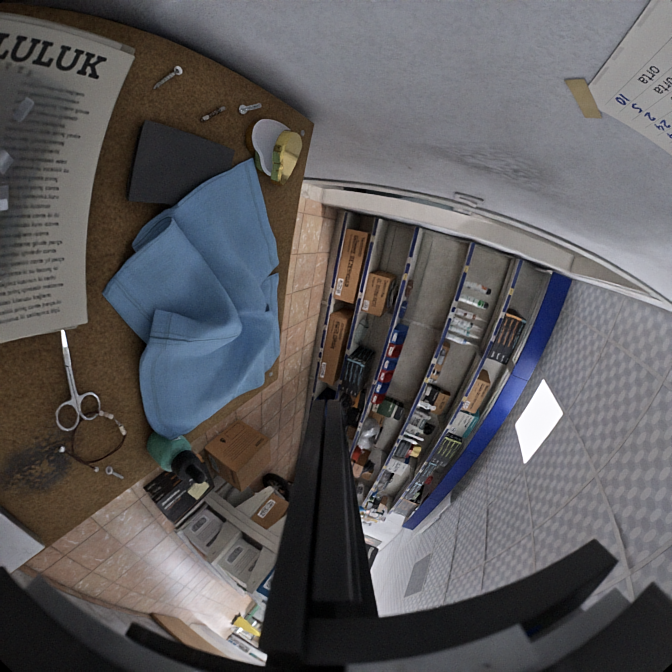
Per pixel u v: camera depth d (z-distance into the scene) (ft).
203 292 0.819
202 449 5.157
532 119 0.498
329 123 1.080
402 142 1.164
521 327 5.952
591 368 3.608
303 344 8.617
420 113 0.773
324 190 6.279
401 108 0.772
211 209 0.680
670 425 1.215
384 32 0.342
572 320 4.906
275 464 9.798
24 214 0.196
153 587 3.679
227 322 0.837
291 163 0.930
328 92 0.738
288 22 0.326
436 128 0.870
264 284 1.188
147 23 0.203
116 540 2.778
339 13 0.288
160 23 0.223
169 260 0.634
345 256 7.770
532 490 3.994
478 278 7.229
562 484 3.114
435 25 0.272
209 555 3.864
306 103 0.859
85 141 0.248
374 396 8.929
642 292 1.819
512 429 6.513
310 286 7.674
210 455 5.206
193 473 0.741
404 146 1.220
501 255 6.660
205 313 0.846
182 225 0.659
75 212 0.303
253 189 0.886
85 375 0.498
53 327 0.327
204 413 1.046
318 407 0.273
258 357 1.176
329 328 8.843
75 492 0.450
